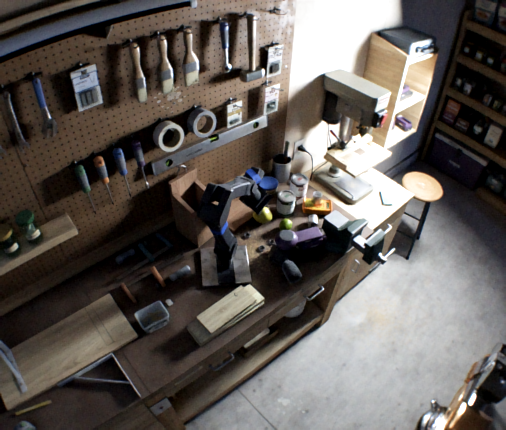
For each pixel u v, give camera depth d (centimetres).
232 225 169.2
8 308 130.3
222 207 120.2
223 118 155.1
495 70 258.6
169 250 160.1
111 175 133.1
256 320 136.6
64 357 118.6
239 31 133.0
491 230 295.6
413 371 206.2
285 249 149.8
